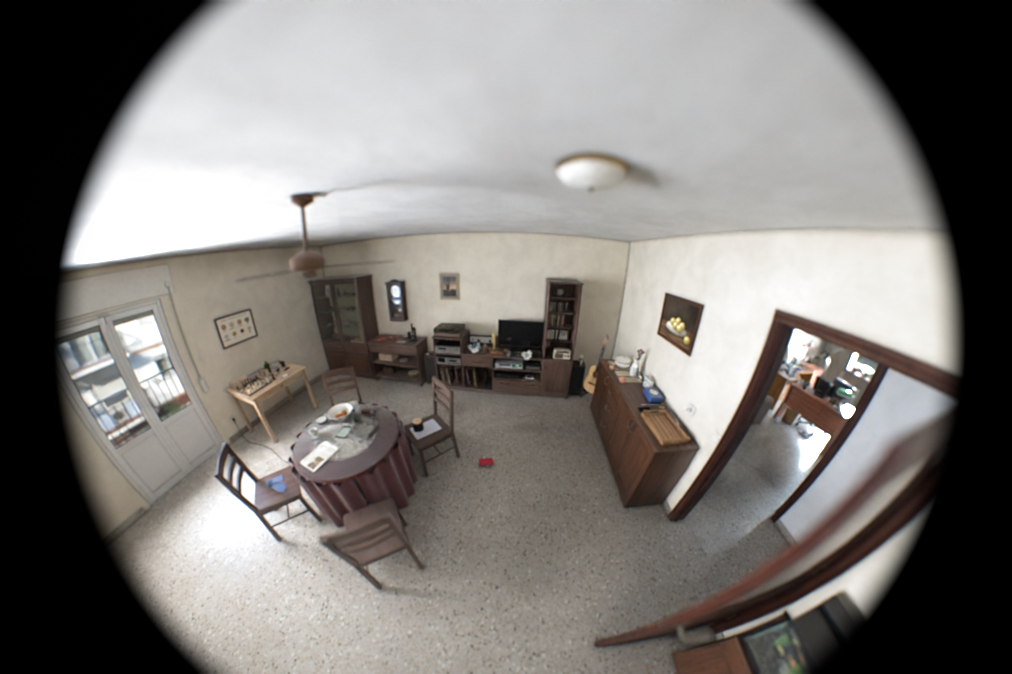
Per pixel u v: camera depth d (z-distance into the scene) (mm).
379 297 3827
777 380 2929
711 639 642
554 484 2172
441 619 974
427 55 246
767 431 2491
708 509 1634
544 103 404
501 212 1838
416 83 318
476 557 1446
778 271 897
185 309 1394
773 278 938
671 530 1530
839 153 194
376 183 921
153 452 932
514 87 351
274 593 788
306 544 1232
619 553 1425
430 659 722
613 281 3399
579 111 421
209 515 1044
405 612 976
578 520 1767
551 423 3124
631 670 621
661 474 1637
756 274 1070
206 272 1602
